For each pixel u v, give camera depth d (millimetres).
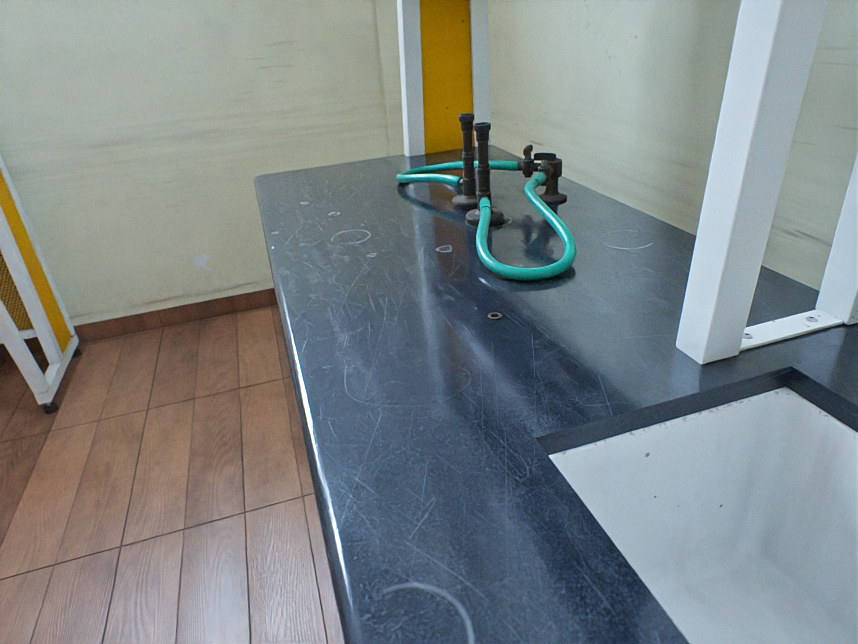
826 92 855
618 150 1371
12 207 1979
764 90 412
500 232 854
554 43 1541
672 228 817
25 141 2022
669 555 567
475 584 340
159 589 1308
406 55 1242
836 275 557
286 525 1446
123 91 2045
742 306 500
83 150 2087
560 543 361
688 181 1169
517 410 482
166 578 1333
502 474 418
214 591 1293
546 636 309
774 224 992
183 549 1404
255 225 2389
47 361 2276
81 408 1970
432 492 407
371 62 2251
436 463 433
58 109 2010
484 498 399
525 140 1821
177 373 2123
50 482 1652
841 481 478
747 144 432
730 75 436
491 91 1988
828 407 480
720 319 499
